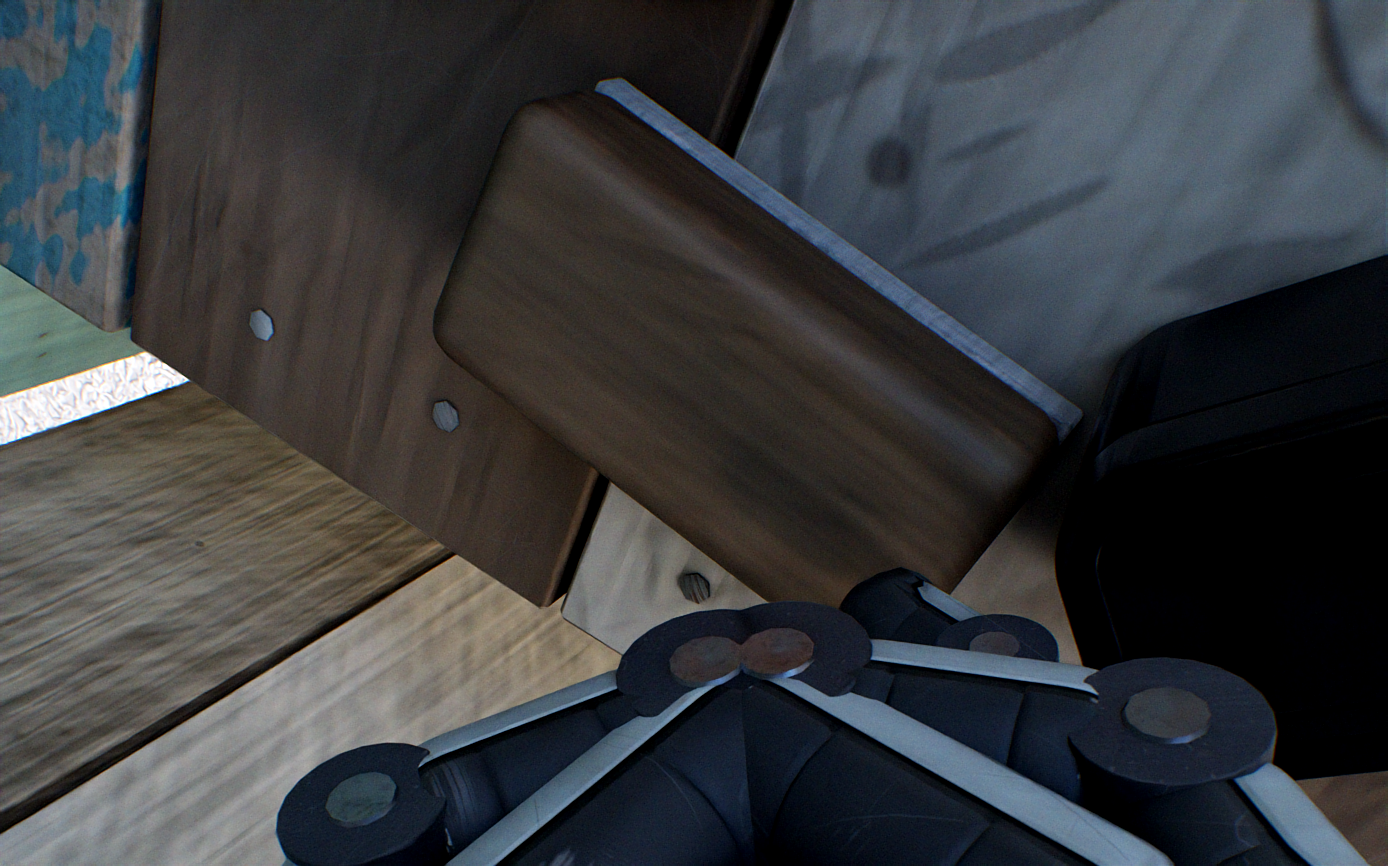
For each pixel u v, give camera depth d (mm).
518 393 230
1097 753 110
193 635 376
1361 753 174
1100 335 217
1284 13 188
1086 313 216
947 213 220
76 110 294
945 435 199
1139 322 213
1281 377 174
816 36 217
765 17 221
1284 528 166
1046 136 208
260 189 281
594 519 280
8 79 299
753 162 231
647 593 280
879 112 218
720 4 222
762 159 230
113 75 285
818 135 224
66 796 322
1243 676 177
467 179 257
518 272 220
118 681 354
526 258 218
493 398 276
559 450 275
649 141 216
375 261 275
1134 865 100
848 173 224
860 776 111
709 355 210
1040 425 208
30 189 311
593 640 435
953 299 225
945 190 218
